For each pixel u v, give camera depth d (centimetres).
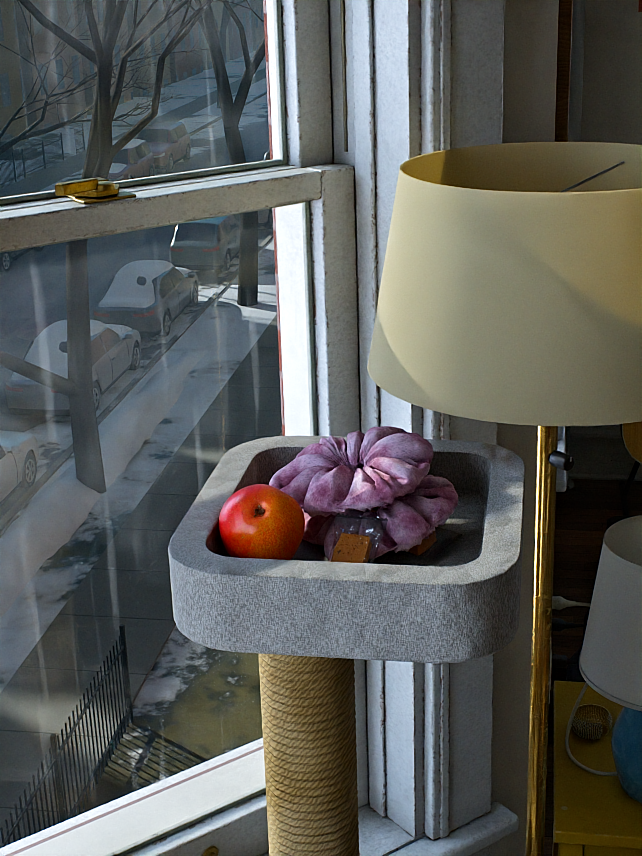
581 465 451.8
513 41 146.5
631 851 185.5
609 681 179.8
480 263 115.5
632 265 113.5
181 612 103.6
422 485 114.1
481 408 117.5
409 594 97.5
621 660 177.7
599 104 410.4
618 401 115.3
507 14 144.9
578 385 114.8
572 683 221.4
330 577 98.4
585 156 139.4
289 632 100.3
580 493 441.3
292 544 106.5
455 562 110.1
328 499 108.4
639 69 404.8
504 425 162.2
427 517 110.8
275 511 105.7
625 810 188.9
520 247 113.6
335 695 121.5
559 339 114.3
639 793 188.8
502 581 98.4
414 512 109.7
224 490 114.8
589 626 184.6
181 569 101.8
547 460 135.4
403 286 122.9
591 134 414.0
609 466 450.2
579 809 189.5
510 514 108.0
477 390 117.4
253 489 107.4
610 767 198.8
